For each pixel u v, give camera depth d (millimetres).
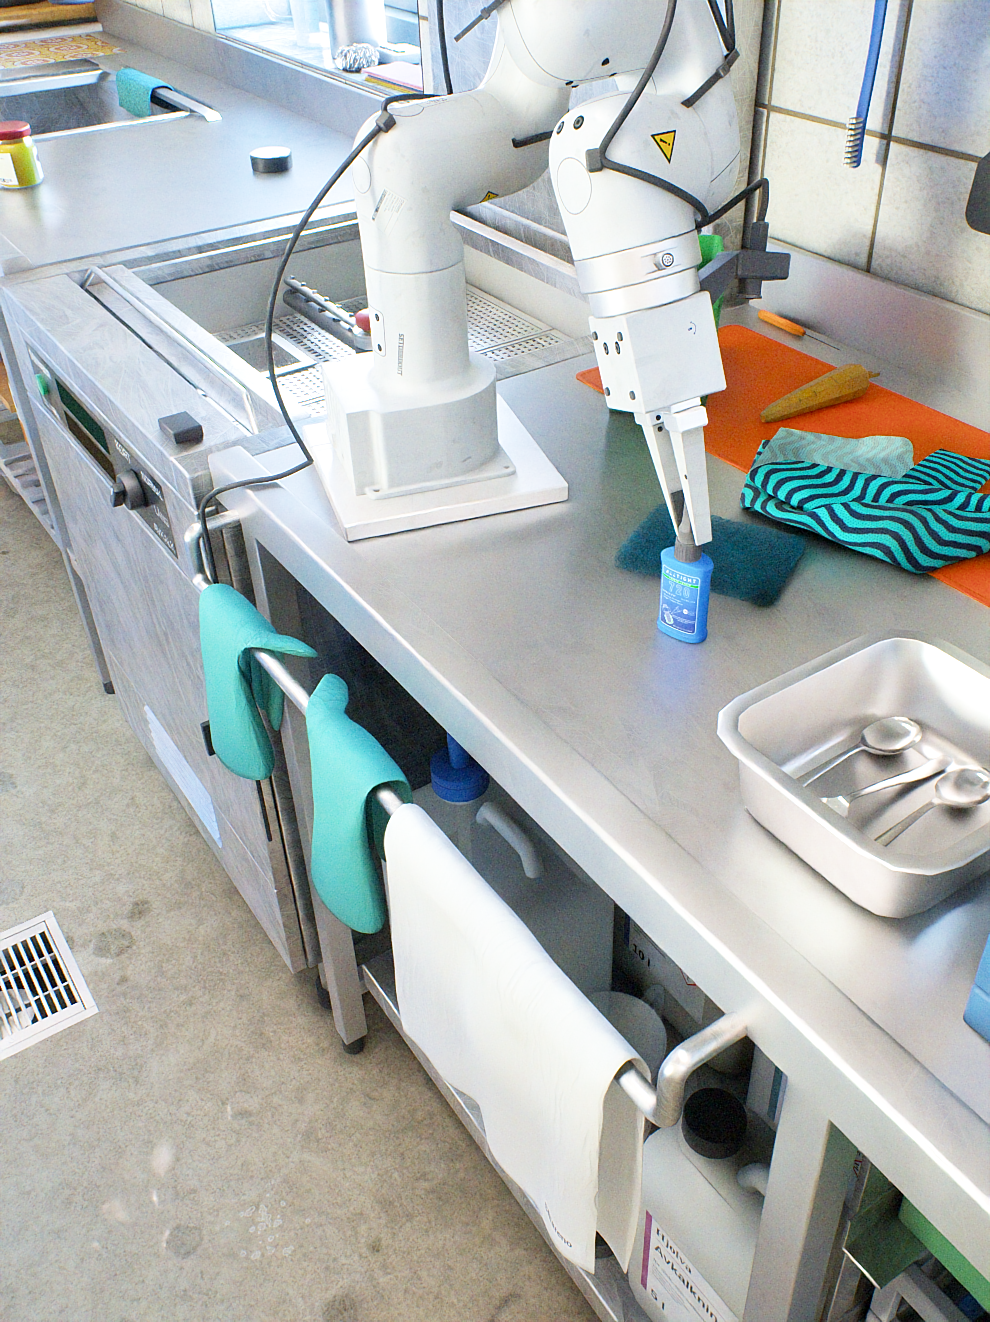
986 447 1067
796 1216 680
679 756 755
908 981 614
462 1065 880
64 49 2657
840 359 1232
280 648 967
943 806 712
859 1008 585
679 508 817
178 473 1098
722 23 735
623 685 814
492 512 1000
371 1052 1576
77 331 1357
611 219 709
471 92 917
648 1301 1114
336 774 865
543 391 1193
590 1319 1303
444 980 834
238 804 1410
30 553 2603
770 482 978
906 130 1130
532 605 894
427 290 932
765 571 901
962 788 717
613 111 692
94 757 2061
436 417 972
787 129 1247
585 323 1575
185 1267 1361
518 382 1211
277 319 1696
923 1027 592
